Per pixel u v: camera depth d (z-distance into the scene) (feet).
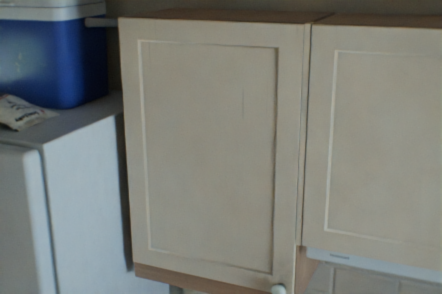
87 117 5.172
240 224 5.046
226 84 4.689
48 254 4.634
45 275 4.632
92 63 5.680
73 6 5.271
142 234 5.500
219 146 4.891
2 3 5.239
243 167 4.861
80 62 5.488
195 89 4.816
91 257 5.212
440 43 3.936
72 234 4.901
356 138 4.393
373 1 5.019
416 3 4.886
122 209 5.608
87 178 5.002
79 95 5.545
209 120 4.853
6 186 4.424
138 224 5.482
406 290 5.697
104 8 5.746
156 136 5.115
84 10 5.432
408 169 4.307
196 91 4.818
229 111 4.752
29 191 4.356
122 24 4.884
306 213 4.737
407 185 4.347
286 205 4.788
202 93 4.801
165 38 4.762
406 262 4.520
